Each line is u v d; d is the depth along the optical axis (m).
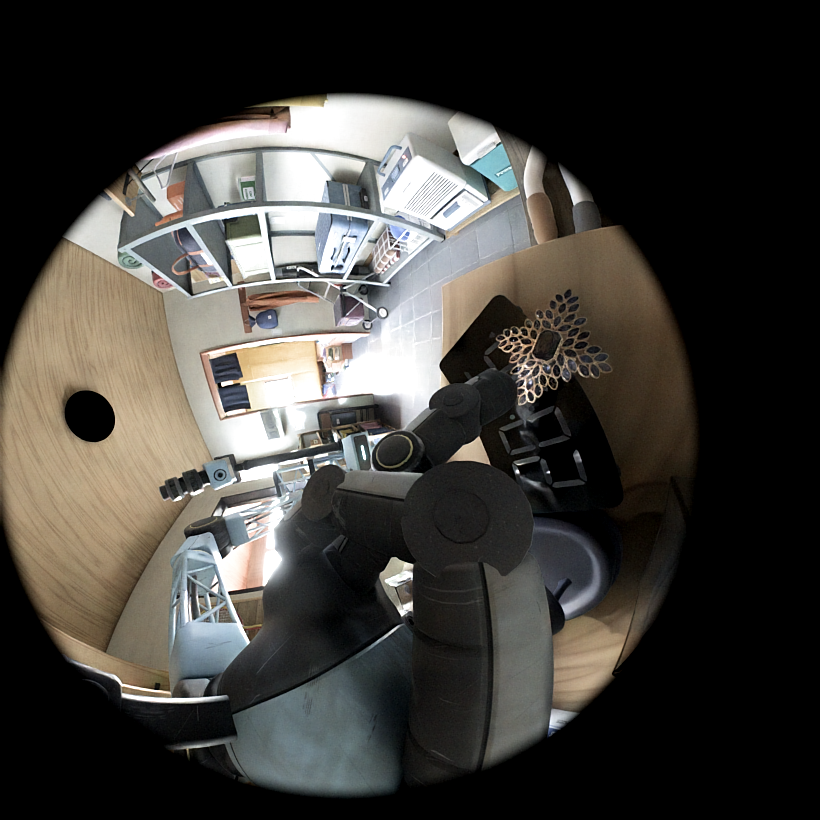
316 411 2.058
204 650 0.068
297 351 3.695
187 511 1.149
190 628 0.080
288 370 3.820
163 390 1.122
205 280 1.061
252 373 3.587
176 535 0.899
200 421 1.644
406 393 1.482
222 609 0.473
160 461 1.020
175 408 1.285
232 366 1.563
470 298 0.109
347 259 0.827
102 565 0.348
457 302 0.123
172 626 0.099
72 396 0.315
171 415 1.221
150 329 0.889
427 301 0.919
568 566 0.052
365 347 2.061
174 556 0.207
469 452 0.162
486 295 0.095
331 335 1.761
